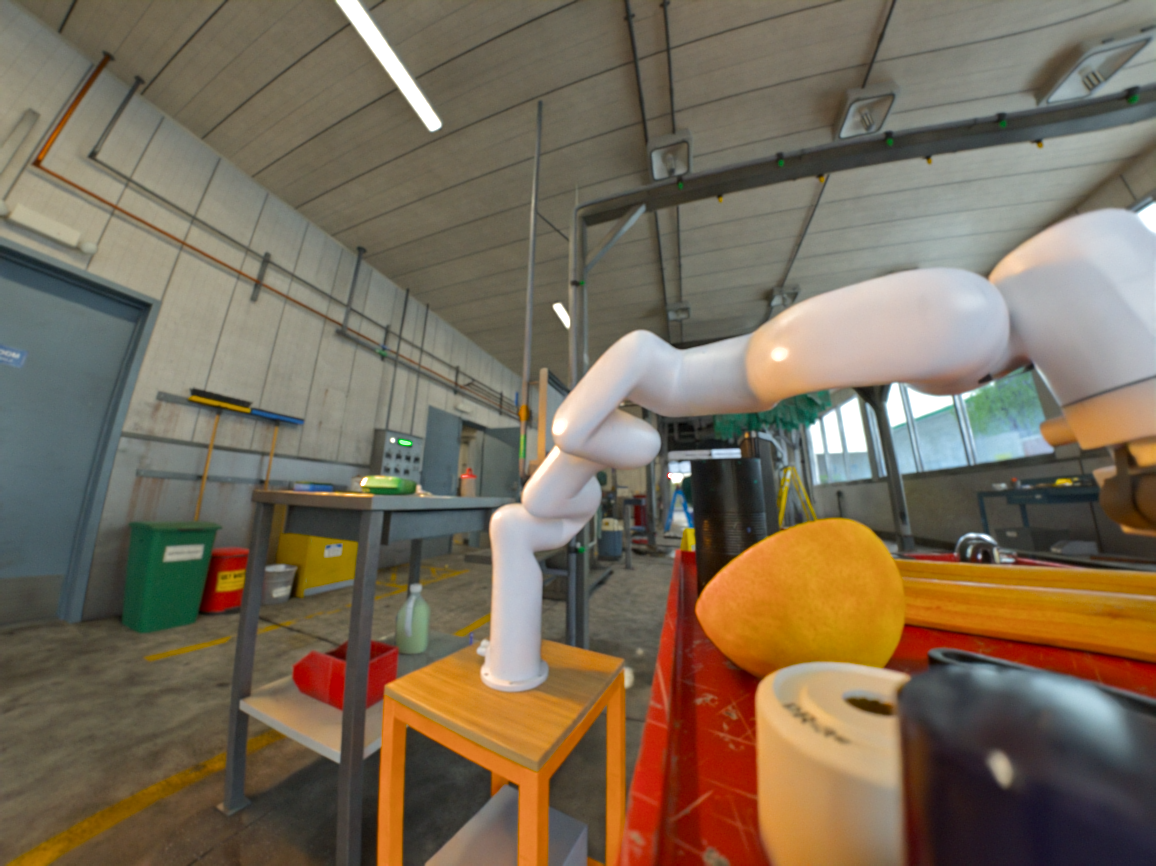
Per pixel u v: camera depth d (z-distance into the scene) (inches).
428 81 81.89
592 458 17.83
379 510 30.87
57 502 66.14
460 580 134.41
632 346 14.83
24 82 58.12
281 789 32.12
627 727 46.79
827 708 4.54
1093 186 93.71
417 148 100.41
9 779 27.28
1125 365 5.39
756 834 4.69
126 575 68.93
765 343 10.85
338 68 77.38
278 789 32.05
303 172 106.17
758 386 11.63
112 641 58.16
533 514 23.14
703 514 18.02
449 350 209.51
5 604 56.65
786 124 90.13
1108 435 5.73
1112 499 5.96
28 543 60.94
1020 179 96.03
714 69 78.19
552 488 21.86
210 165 94.51
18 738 31.84
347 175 108.41
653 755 5.40
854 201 113.82
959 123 58.56
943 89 75.34
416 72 79.66
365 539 29.56
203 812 27.56
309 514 38.14
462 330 218.66
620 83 82.65
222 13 63.24
